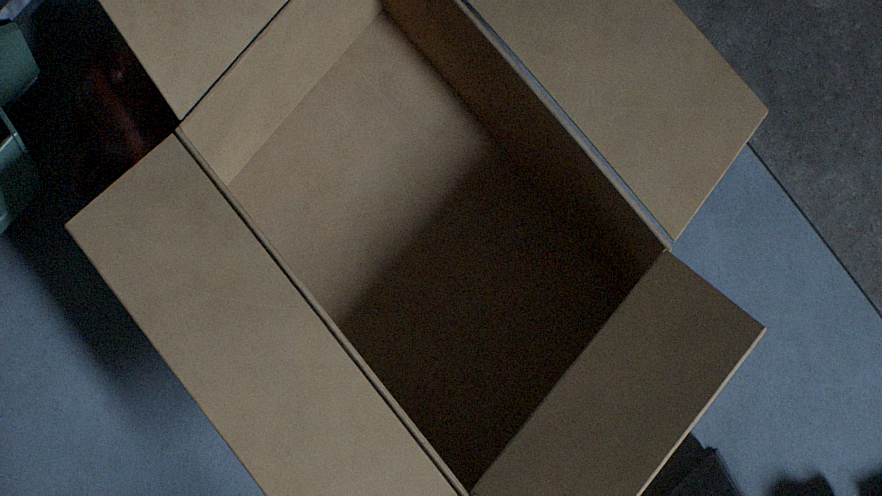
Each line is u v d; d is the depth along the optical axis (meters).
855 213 1.984
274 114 1.169
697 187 1.021
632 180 1.034
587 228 1.137
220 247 1.029
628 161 1.034
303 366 1.010
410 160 1.182
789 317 1.154
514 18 1.054
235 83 1.079
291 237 1.174
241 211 1.043
